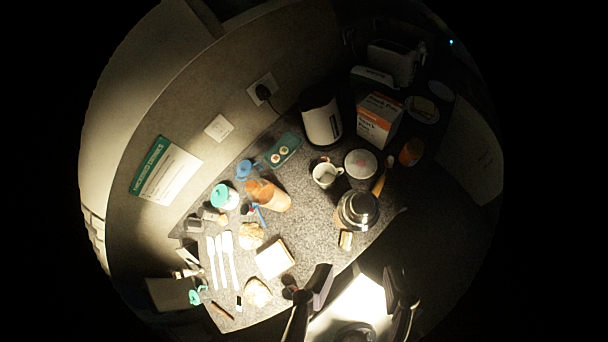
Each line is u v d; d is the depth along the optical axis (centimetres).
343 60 64.1
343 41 55.0
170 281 77.8
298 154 61.9
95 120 5.2
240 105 50.2
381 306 33.5
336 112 45.0
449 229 80.1
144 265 58.7
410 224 100.2
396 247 97.6
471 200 75.0
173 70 10.9
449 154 83.0
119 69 5.2
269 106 58.4
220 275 50.8
